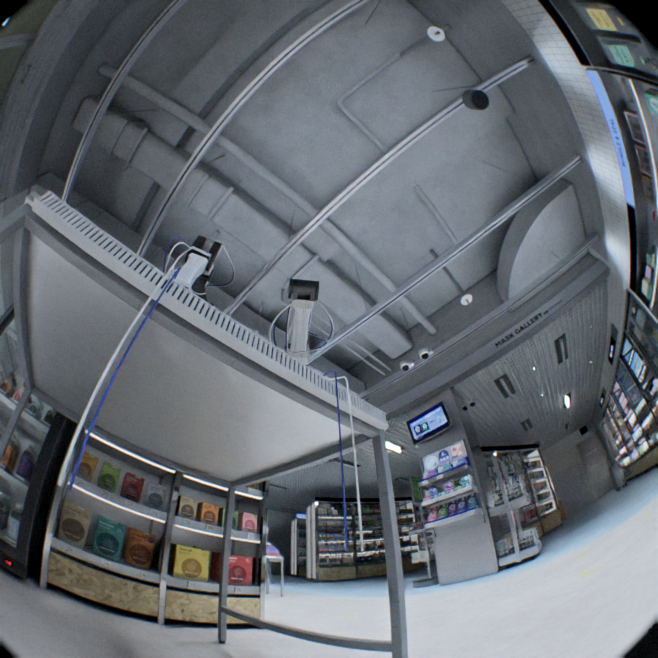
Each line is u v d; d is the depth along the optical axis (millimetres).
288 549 8139
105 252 379
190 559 1032
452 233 3014
